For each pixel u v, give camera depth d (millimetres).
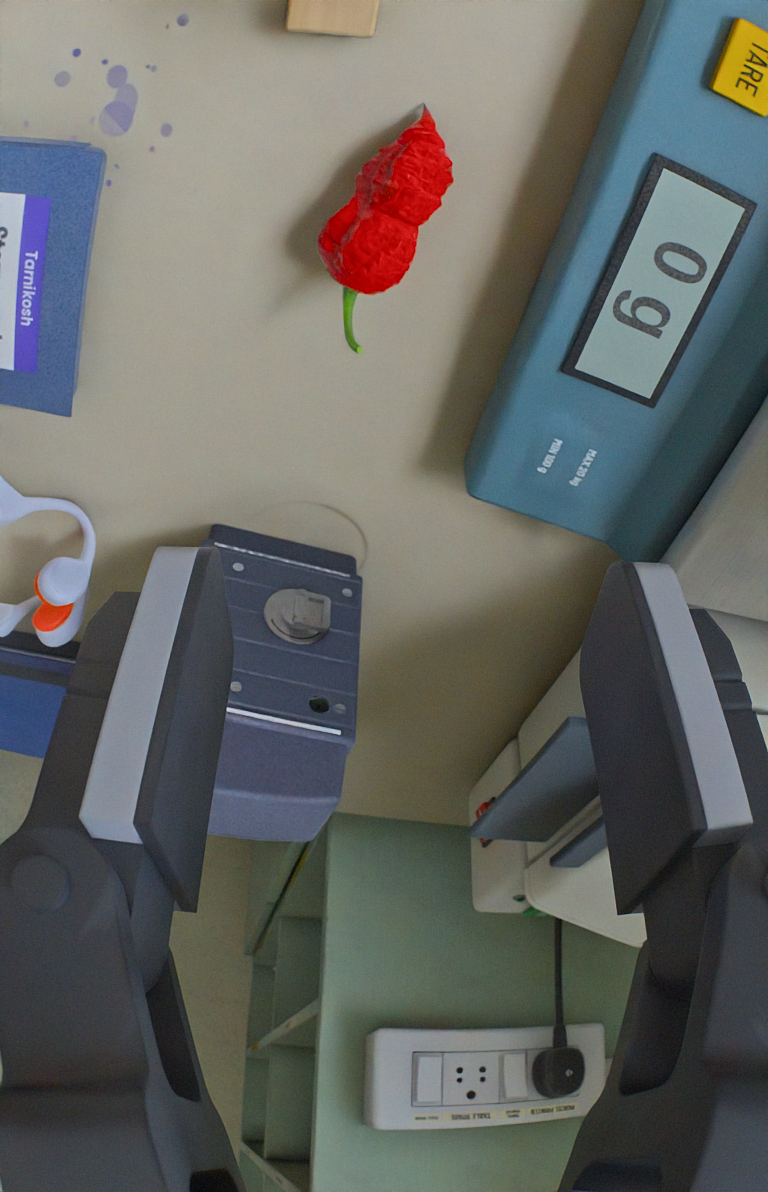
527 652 420
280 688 297
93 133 206
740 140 168
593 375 241
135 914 55
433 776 538
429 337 273
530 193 224
